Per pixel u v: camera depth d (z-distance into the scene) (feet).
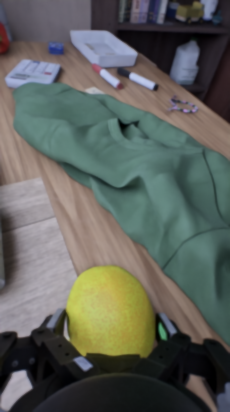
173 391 0.205
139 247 0.893
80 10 3.601
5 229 0.858
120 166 0.955
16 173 1.055
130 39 4.222
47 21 3.515
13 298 0.708
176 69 4.659
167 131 1.234
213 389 0.395
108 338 0.489
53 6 3.410
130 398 0.180
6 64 1.798
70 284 0.760
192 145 1.155
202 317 0.755
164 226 0.794
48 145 0.966
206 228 0.764
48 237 0.862
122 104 1.310
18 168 1.078
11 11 3.239
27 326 0.665
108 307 0.520
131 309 0.528
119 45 2.287
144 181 0.854
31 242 0.839
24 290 0.728
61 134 0.946
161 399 0.187
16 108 1.117
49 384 0.299
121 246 0.885
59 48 2.053
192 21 4.023
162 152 0.960
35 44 2.176
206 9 3.857
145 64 2.252
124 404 0.174
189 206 0.793
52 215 0.929
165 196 0.784
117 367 0.347
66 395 0.193
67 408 0.178
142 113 1.268
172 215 0.769
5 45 1.869
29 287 0.736
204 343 0.436
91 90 1.706
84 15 3.676
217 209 0.941
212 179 0.999
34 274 0.765
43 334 0.425
